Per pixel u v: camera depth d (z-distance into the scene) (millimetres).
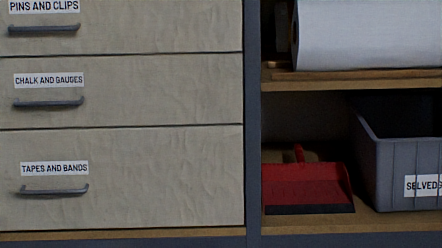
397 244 2023
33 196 1980
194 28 1892
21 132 1944
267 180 2279
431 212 2070
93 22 1886
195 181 1977
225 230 2009
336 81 1956
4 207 1986
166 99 1930
